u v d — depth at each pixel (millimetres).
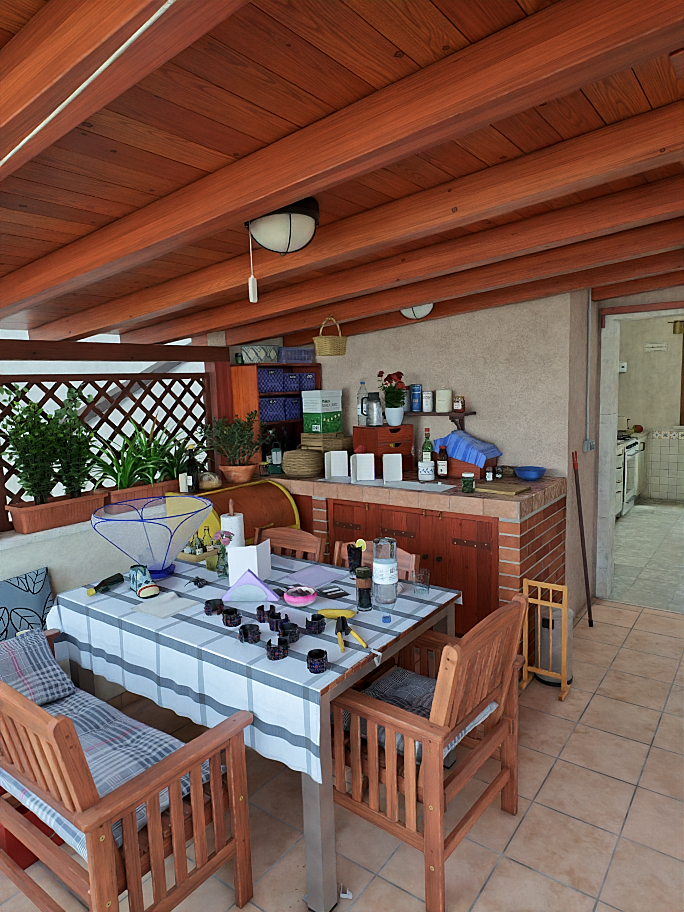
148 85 1193
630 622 3949
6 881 2026
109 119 1306
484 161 1753
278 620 2120
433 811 1787
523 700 3046
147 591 2497
